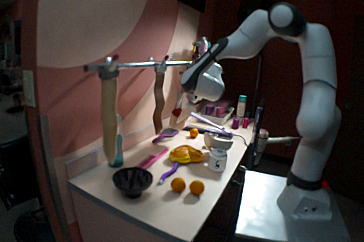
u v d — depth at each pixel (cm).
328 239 52.1
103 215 68.2
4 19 579.5
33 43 53.7
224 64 285.7
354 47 170.9
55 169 68.5
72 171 74.0
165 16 107.2
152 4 95.3
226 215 158.9
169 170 83.8
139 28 91.9
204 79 80.8
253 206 70.7
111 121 67.7
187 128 134.8
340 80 217.3
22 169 97.2
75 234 81.1
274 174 251.2
